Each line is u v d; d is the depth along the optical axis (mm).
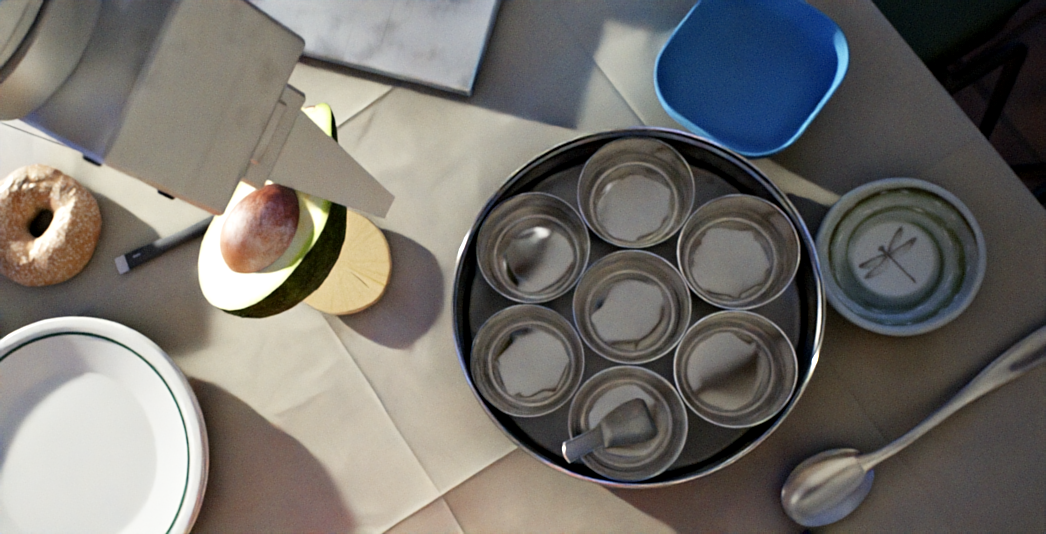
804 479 644
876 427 644
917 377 642
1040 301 632
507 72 710
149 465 721
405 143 720
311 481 712
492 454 689
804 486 645
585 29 702
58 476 734
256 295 407
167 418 716
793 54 666
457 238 707
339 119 731
